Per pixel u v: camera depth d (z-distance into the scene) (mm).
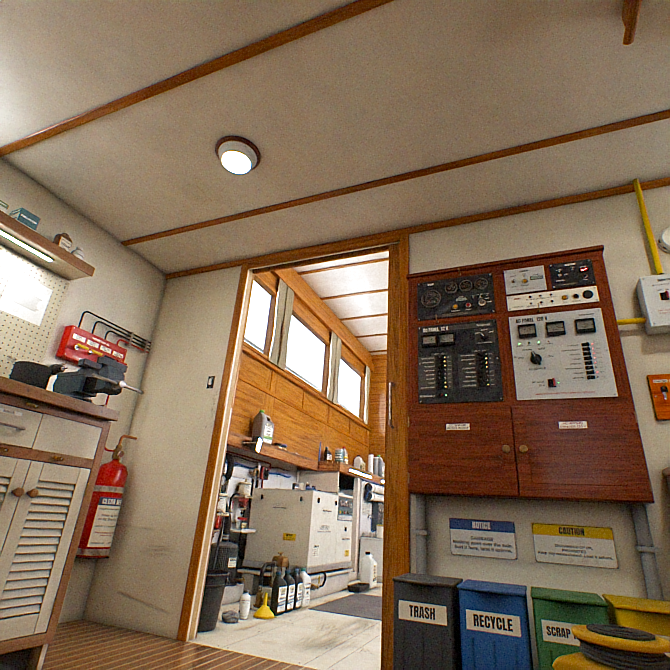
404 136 1799
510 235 2110
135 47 1524
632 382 1670
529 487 1558
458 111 1675
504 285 1911
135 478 2418
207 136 1865
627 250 1869
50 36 1508
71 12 1429
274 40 1461
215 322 2646
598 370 1632
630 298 1790
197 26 1444
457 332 1906
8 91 1723
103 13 1426
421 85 1586
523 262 1918
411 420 1818
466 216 2228
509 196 2080
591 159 1846
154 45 1513
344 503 3841
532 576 1556
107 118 1812
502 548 1621
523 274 1892
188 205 2295
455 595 1388
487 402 1746
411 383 1900
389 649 1651
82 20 1451
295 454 3941
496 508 1682
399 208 2210
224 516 2887
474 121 1711
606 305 1715
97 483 2244
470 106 1652
